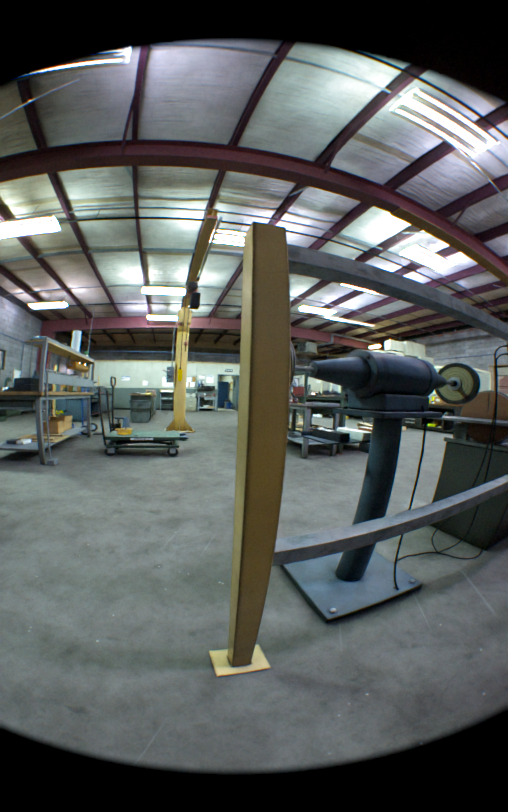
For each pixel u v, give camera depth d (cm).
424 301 39.3
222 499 169.8
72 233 371.3
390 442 69.6
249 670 33.5
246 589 32.8
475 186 160.1
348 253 493.9
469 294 531.8
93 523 119.3
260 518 32.1
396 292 37.7
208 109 100.9
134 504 152.0
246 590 32.8
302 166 202.2
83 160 136.5
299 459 290.0
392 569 76.0
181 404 490.6
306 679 28.5
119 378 1109.3
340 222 370.5
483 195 165.1
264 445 31.4
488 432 90.7
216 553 101.3
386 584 66.8
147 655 37.3
